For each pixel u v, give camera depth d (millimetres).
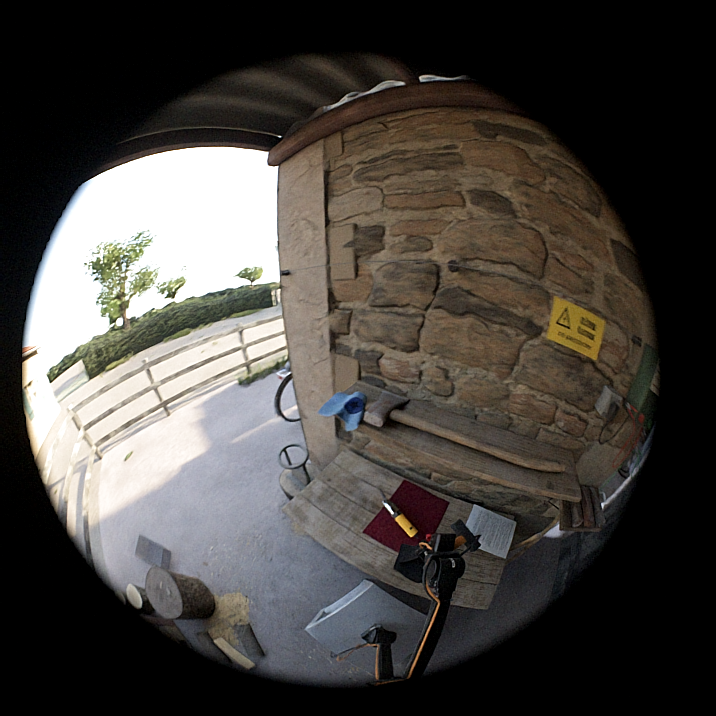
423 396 617
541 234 175
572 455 212
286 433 2108
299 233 631
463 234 322
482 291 362
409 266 460
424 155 242
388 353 645
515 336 344
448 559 199
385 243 480
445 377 534
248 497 1300
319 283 681
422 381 593
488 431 433
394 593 550
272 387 3057
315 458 1385
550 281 214
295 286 770
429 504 623
